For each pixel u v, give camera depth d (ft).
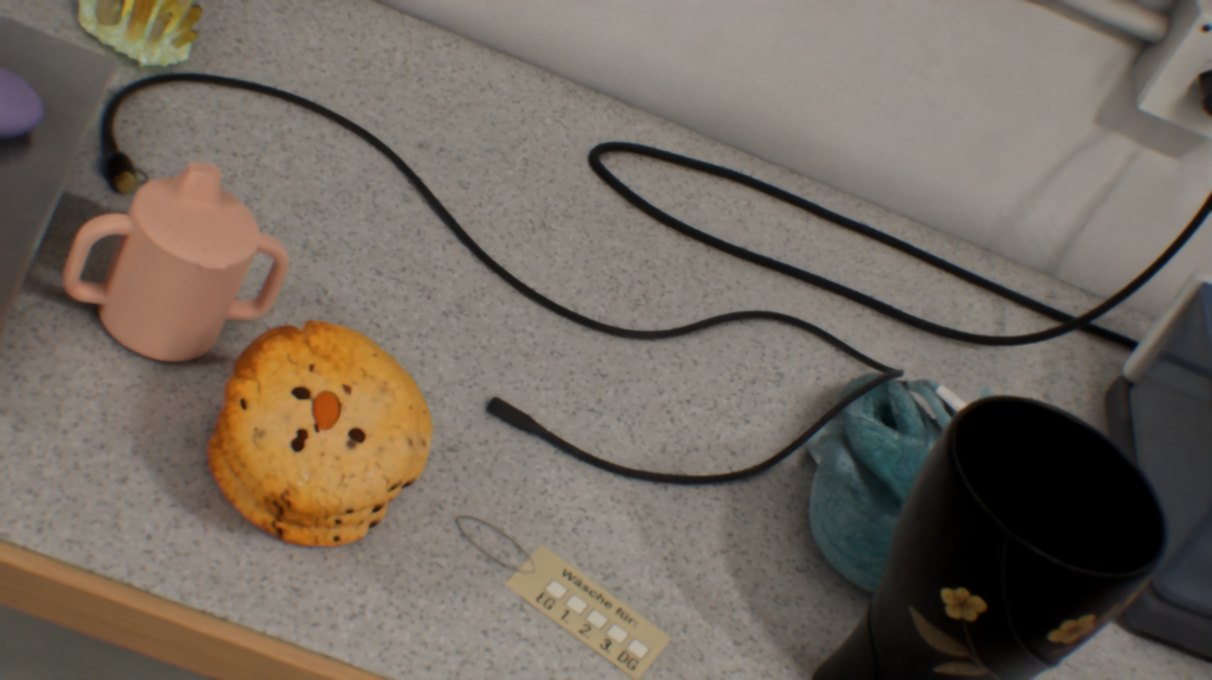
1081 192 6.066
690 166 5.913
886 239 6.004
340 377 4.433
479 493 4.831
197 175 4.644
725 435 5.255
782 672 4.804
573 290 5.408
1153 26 5.697
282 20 5.704
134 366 4.710
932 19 5.820
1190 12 5.616
